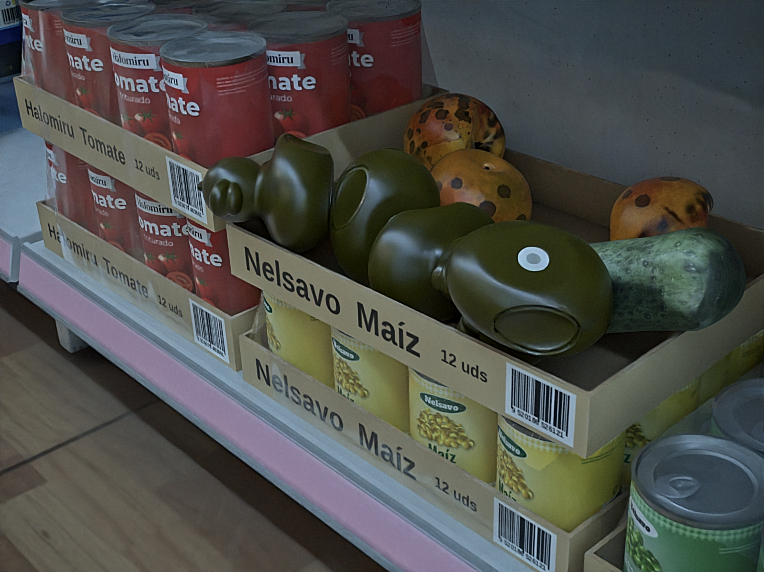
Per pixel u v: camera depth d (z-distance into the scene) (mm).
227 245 786
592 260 571
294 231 684
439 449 658
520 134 1151
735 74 936
